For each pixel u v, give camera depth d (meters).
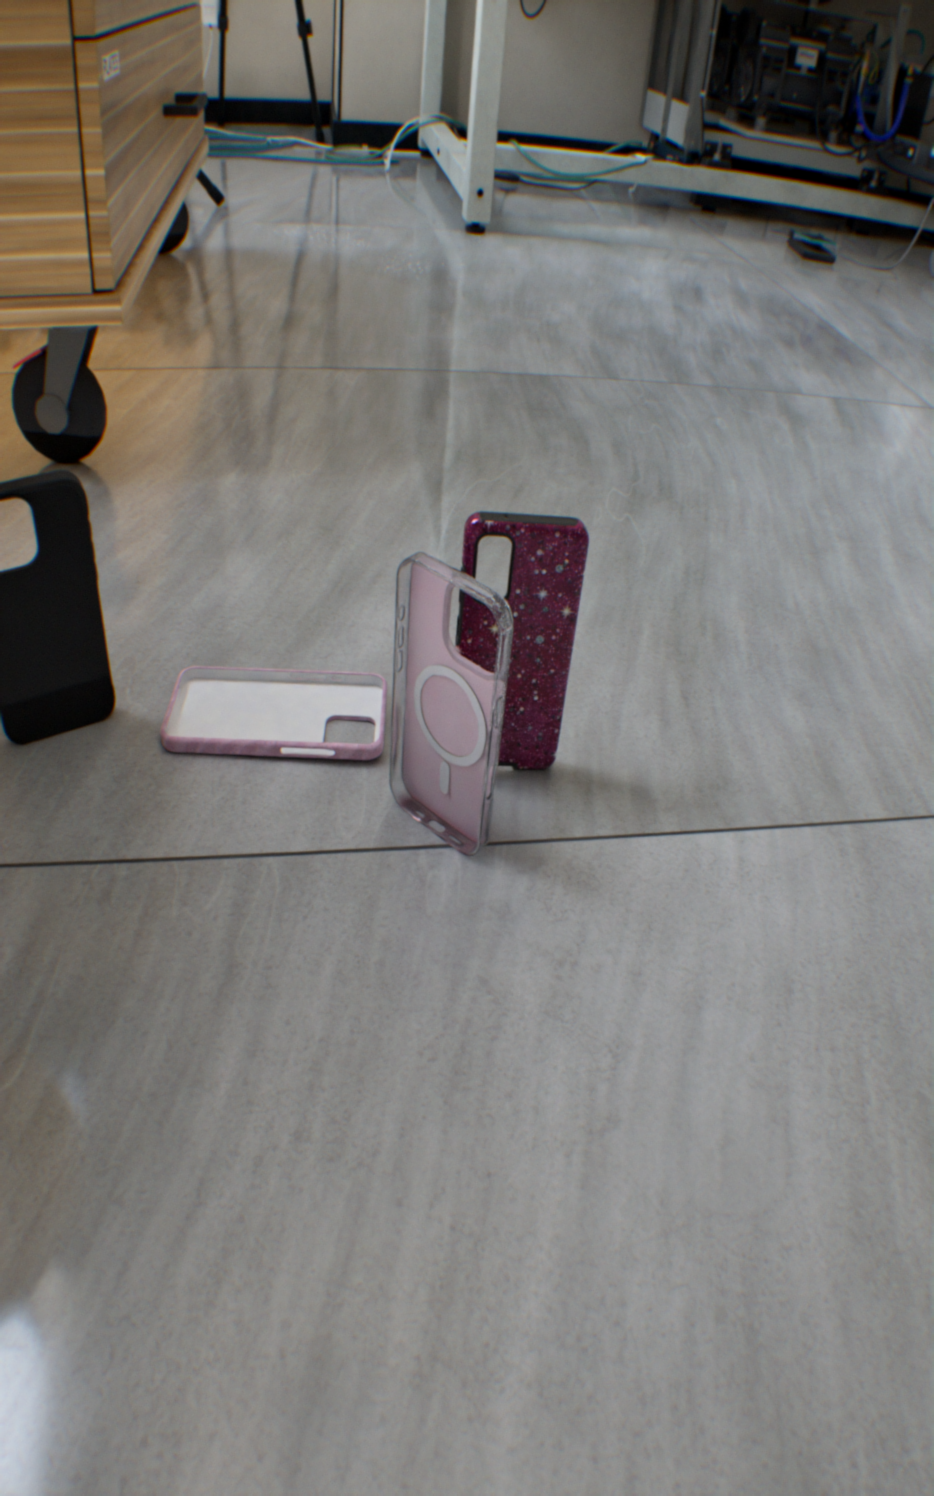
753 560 0.868
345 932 0.511
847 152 2.139
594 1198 0.414
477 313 1.345
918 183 2.655
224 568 0.768
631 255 1.734
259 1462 0.324
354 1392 0.346
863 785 0.644
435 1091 0.447
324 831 0.564
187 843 0.546
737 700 0.702
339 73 2.280
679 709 0.686
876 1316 0.381
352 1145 0.422
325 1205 0.400
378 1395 0.346
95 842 0.538
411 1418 0.341
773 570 0.858
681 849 0.582
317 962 0.495
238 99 2.603
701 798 0.618
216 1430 0.330
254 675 0.656
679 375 1.233
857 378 1.334
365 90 2.316
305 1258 0.382
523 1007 0.487
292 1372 0.349
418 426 1.015
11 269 0.736
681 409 1.138
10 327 0.759
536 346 1.257
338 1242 0.389
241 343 1.170
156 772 0.586
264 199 1.835
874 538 0.936
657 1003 0.496
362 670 0.683
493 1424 0.342
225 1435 0.329
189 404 1.013
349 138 2.369
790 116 2.502
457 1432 0.339
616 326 1.368
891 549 0.922
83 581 0.558
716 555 0.866
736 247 1.921
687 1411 0.350
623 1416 0.348
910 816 0.625
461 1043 0.468
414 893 0.536
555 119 2.431
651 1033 0.482
